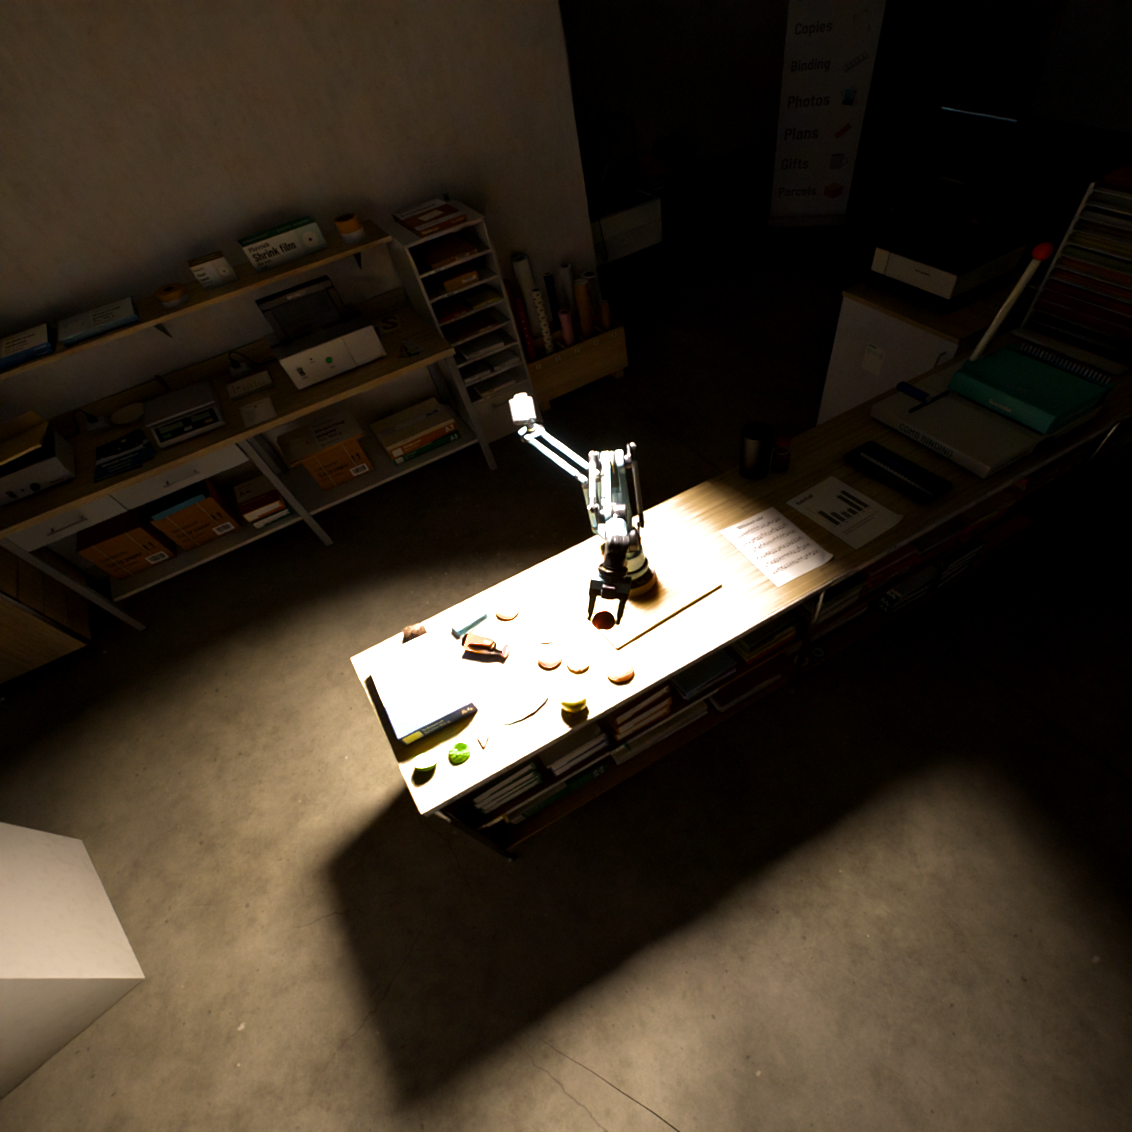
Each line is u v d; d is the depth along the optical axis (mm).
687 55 5283
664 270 4992
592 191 4059
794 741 2408
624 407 3915
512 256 3435
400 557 3352
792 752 2382
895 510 1939
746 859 2167
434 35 2593
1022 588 2691
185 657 3120
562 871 2228
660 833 2263
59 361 2755
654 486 3421
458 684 1694
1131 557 2712
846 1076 1772
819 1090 1762
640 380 4076
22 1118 1988
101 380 2887
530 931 2121
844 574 1816
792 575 1836
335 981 2109
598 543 2029
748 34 5407
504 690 1715
